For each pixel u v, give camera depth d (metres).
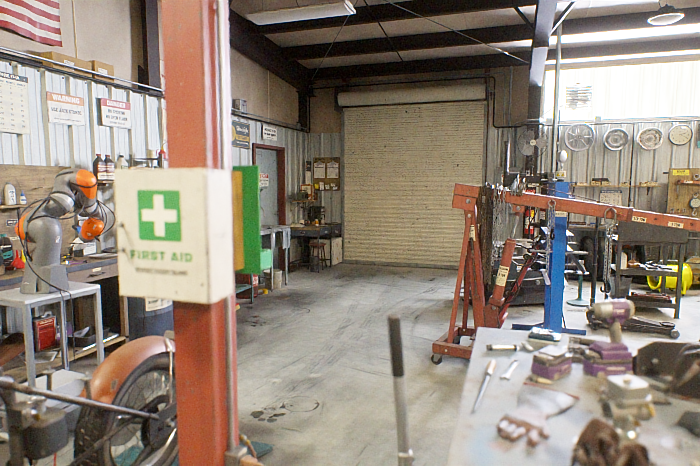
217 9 1.388
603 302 1.520
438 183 8.333
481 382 1.482
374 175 8.672
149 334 4.286
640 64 7.339
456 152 8.183
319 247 8.631
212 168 1.412
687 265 6.453
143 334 4.259
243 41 6.726
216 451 1.484
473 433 1.180
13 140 3.678
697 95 7.167
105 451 1.799
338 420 3.050
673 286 6.462
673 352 1.512
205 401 1.469
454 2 5.946
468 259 4.022
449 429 2.939
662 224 3.344
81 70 4.253
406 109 8.369
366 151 8.686
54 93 3.957
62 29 4.206
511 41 6.771
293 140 8.379
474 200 3.940
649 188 7.237
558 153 4.167
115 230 1.323
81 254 3.894
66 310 4.175
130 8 4.926
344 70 8.716
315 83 9.054
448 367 3.927
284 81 8.286
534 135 7.588
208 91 1.381
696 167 7.161
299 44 7.703
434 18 6.545
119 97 4.654
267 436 2.856
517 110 8.002
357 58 8.222
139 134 4.920
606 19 6.379
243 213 1.584
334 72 8.780
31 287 2.690
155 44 5.100
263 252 1.620
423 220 8.484
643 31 6.759
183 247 1.290
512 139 7.926
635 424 1.114
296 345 4.455
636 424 1.111
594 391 1.418
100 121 4.449
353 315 5.465
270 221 7.871
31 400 1.580
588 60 7.426
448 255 8.394
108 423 1.808
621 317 1.512
